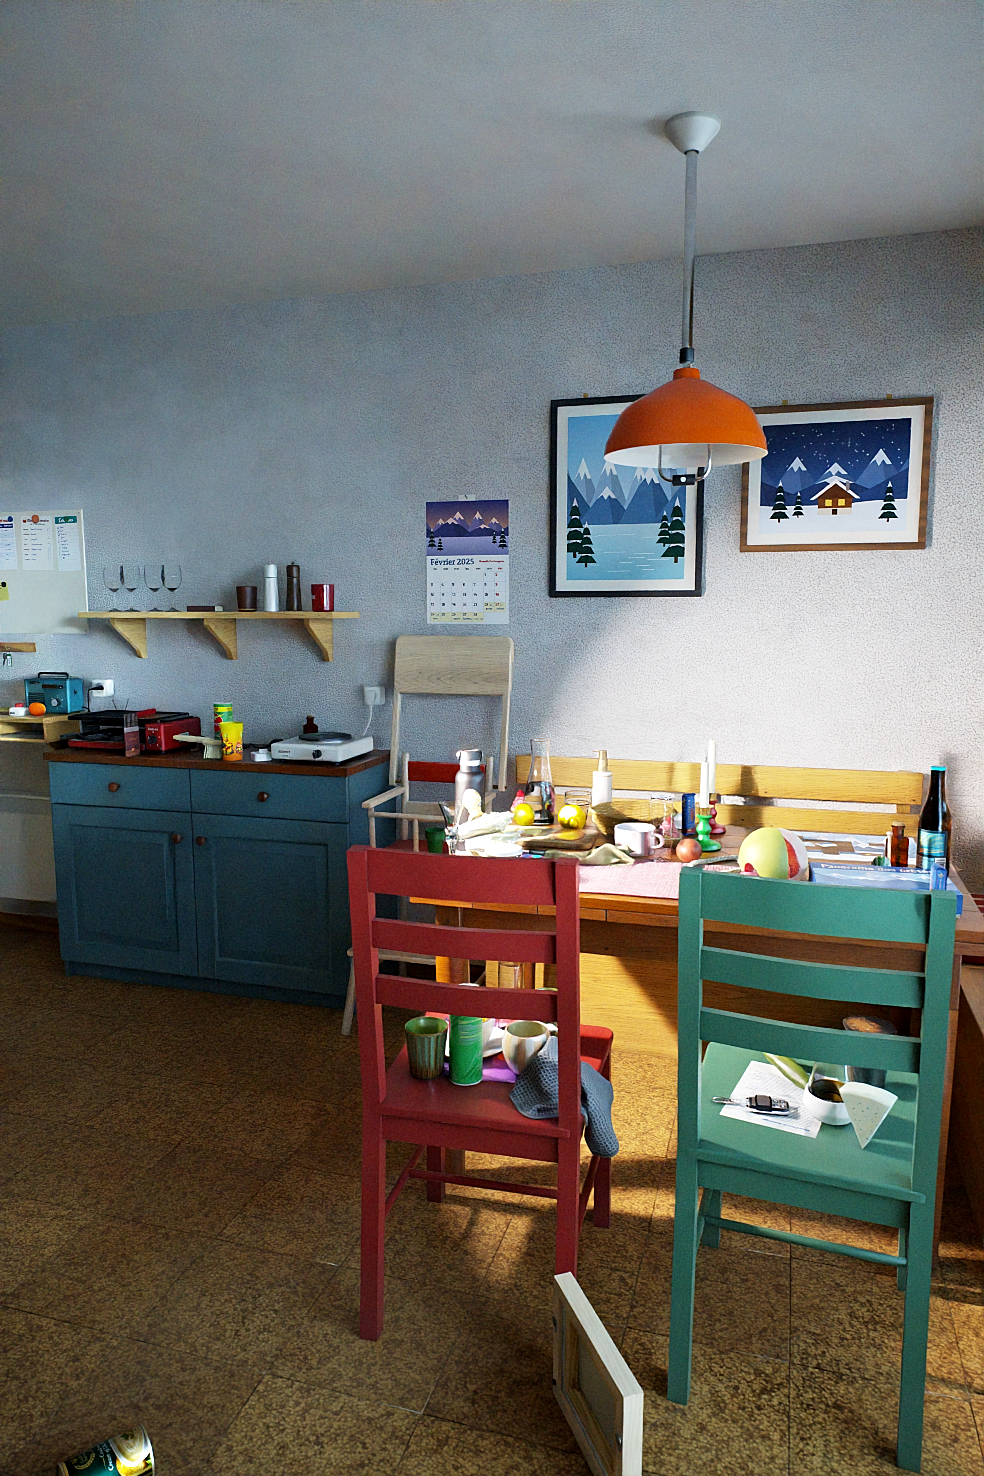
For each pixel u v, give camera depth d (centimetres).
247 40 186.9
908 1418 154.6
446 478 334.9
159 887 342.2
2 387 383.1
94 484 376.4
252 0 174.6
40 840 394.4
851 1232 213.9
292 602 344.0
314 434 347.1
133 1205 223.8
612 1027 300.2
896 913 144.6
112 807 344.0
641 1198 226.3
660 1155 243.9
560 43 188.0
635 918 205.6
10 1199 226.1
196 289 333.7
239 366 352.3
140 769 338.1
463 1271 201.5
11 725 389.8
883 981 147.8
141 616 352.0
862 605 301.1
